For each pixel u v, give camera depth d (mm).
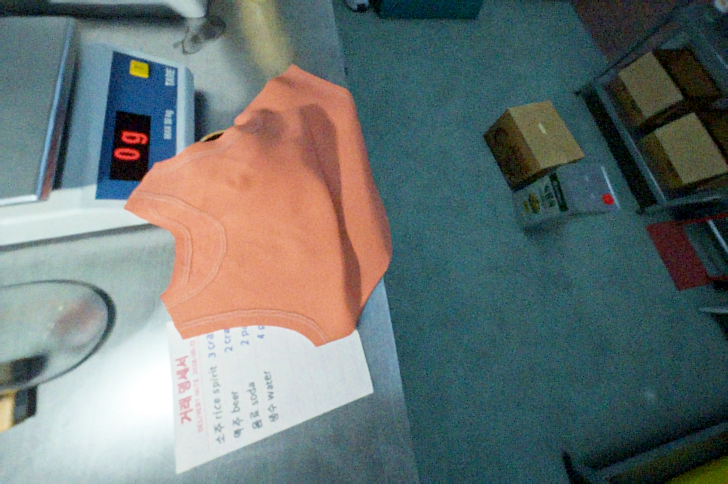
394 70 1549
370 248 307
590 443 1029
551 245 1299
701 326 1262
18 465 213
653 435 1070
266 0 427
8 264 258
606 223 1387
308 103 357
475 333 1110
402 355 1044
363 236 312
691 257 1379
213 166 248
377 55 1571
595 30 1954
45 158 207
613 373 1131
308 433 246
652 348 1192
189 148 253
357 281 292
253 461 234
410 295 1126
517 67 1702
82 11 364
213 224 282
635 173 1533
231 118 346
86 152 240
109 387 237
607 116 1662
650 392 1125
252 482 229
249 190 261
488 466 959
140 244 280
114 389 237
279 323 268
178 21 388
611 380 1120
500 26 1820
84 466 218
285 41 403
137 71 289
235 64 376
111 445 225
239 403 244
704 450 938
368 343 278
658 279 1316
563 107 1636
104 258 271
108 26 368
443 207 1289
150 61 304
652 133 1366
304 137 308
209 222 279
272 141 280
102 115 258
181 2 371
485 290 1178
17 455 215
